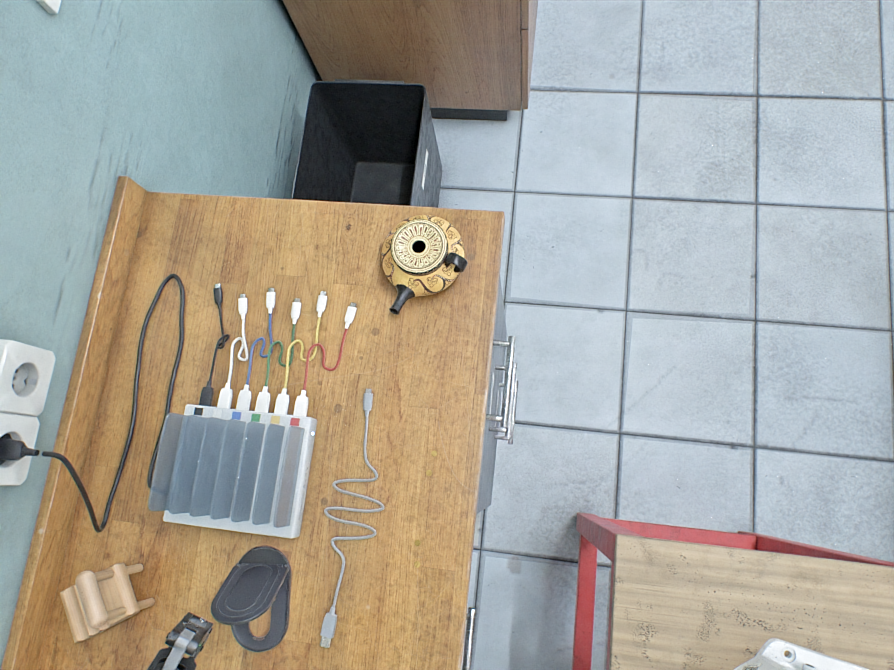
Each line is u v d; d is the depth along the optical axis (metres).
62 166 0.822
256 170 1.365
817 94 1.666
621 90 1.736
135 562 0.848
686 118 1.695
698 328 1.568
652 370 1.559
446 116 1.766
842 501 1.443
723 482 1.482
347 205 0.928
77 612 0.781
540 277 1.645
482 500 1.135
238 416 0.845
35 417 0.760
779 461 1.478
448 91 1.632
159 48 1.000
